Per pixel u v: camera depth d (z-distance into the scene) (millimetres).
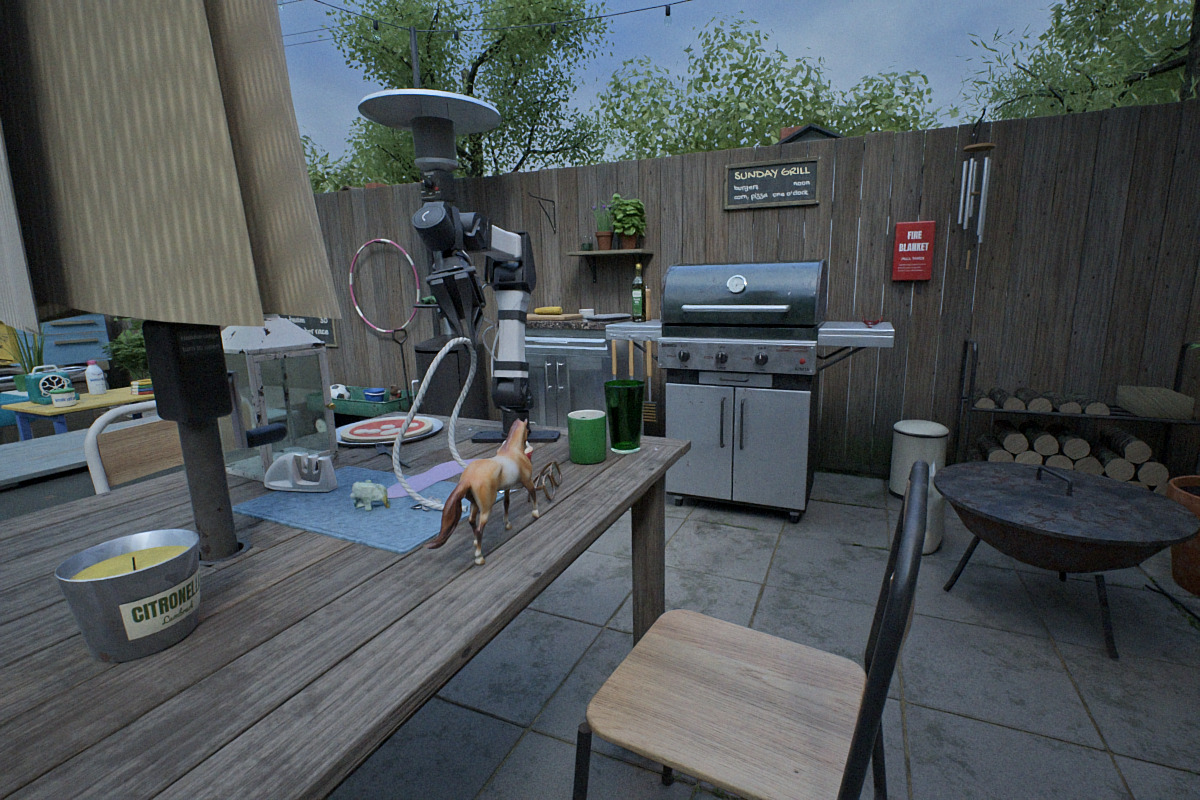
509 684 1558
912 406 2992
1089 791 1208
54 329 5200
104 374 4251
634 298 2814
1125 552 1525
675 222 3307
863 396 3078
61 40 519
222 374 722
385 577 693
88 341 5416
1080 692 1502
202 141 555
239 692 499
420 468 1107
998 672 1575
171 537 614
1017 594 1962
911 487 708
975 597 1948
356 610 623
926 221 2777
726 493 2603
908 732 1375
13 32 521
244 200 615
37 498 1741
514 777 1263
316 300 680
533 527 830
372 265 4284
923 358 2928
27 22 518
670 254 3355
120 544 595
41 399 2892
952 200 2750
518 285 1235
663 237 3352
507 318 1240
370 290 4339
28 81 525
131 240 546
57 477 1794
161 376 691
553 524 839
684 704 861
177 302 561
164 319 559
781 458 2471
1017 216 2660
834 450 3193
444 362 3335
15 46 522
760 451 2503
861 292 2985
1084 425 2710
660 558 1252
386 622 600
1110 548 1524
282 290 645
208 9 585
